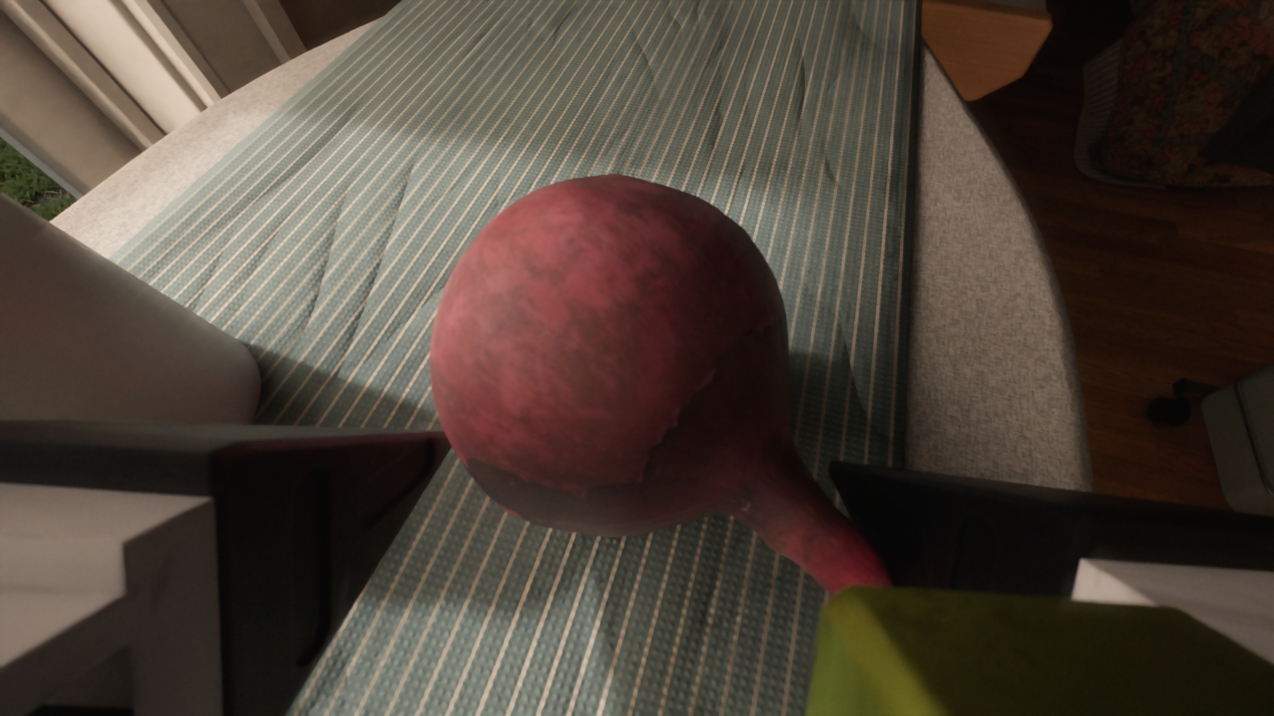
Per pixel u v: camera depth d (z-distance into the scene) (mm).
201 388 124
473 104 216
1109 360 1171
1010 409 140
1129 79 1475
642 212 79
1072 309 1248
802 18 250
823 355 148
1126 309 1246
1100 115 1620
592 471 75
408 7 261
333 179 192
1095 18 1979
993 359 148
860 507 94
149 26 256
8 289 90
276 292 163
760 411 84
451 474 131
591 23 251
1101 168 1505
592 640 111
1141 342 1195
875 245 170
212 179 192
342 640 111
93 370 103
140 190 192
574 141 202
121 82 292
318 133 207
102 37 266
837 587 80
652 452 75
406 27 250
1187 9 1323
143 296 117
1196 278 1294
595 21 252
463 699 105
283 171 194
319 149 201
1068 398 142
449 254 171
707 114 210
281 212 183
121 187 193
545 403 71
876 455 131
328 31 353
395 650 110
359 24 374
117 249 176
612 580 117
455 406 78
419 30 249
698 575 117
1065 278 1299
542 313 71
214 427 61
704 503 86
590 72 228
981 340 152
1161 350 1183
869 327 153
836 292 160
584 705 105
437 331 83
